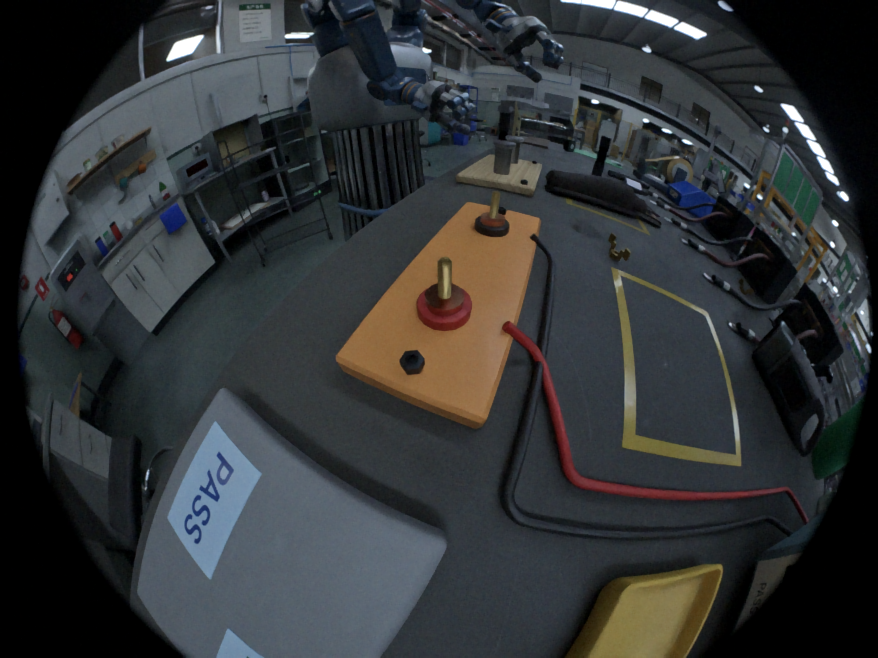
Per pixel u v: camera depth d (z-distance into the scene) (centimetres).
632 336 12.2
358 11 14.4
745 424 6.8
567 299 14.1
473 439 9.0
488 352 10.0
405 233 18.9
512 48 23.2
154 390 76.7
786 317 9.7
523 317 13.1
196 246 123.6
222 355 99.5
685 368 10.4
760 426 6.1
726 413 7.8
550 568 5.2
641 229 23.0
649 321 13.0
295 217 205.5
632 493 6.3
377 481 7.8
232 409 7.2
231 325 113.6
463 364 9.7
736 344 11.3
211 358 97.6
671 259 19.0
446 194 24.7
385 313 11.4
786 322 9.6
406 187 77.8
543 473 7.9
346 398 10.0
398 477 7.9
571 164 43.9
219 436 6.3
